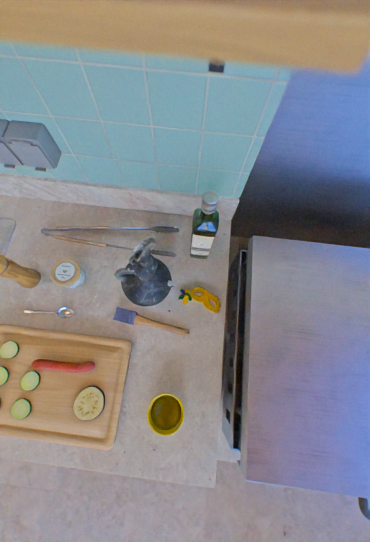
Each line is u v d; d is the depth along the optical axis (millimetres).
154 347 615
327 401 471
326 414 464
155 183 620
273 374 485
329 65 151
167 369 599
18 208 738
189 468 536
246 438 454
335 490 427
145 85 383
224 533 1195
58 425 540
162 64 351
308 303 531
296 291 539
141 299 558
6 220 720
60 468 1272
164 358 607
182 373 596
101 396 550
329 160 486
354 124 407
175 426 543
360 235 752
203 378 593
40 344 594
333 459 441
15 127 475
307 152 474
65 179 651
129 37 150
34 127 475
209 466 537
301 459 441
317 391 476
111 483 1254
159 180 607
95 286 663
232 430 550
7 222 719
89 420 544
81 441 531
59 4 139
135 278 543
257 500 1237
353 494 425
